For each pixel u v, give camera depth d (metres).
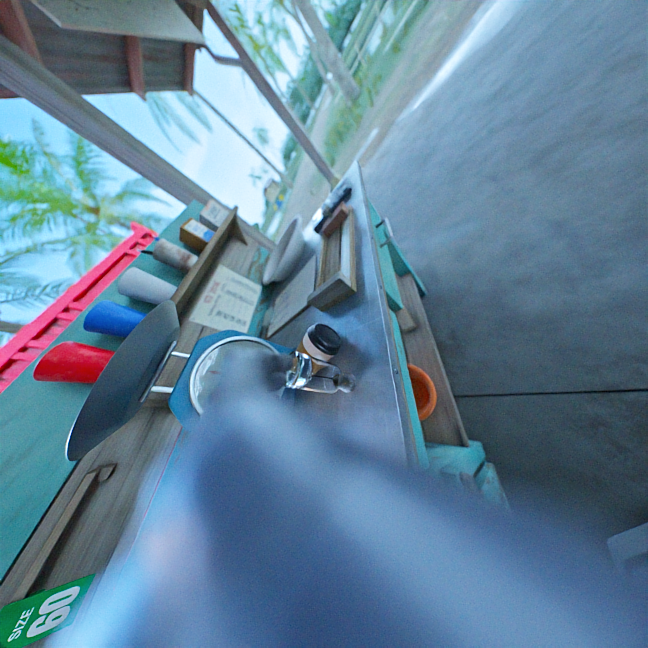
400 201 1.537
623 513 0.402
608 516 0.413
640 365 0.448
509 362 0.638
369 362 0.212
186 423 0.209
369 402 0.191
